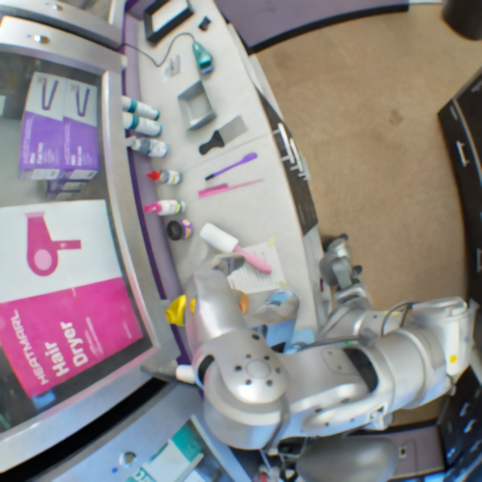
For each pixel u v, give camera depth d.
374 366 0.091
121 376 0.206
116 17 0.267
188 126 0.584
